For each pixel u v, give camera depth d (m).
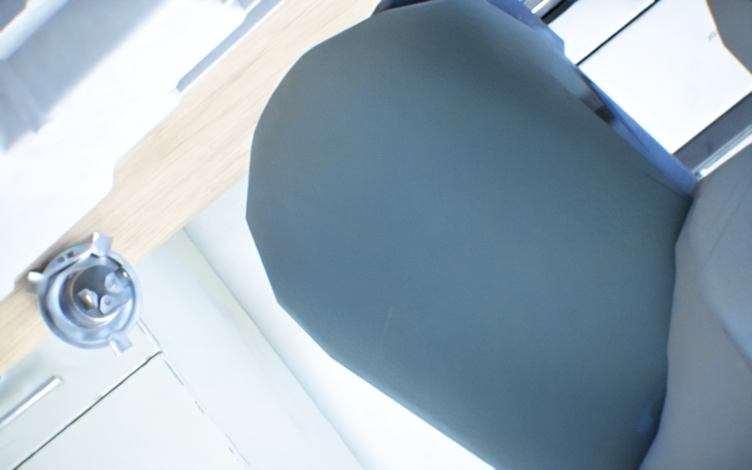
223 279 2.784
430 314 0.089
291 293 0.095
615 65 2.202
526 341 0.087
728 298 0.082
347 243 0.090
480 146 0.088
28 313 0.700
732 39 0.081
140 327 2.163
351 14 0.641
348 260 0.090
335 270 0.091
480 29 0.093
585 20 2.201
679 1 2.192
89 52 0.415
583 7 2.203
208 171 0.697
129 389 2.159
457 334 0.088
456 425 0.093
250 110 0.662
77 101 0.422
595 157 0.088
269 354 2.687
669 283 0.085
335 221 0.090
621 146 0.089
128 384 2.160
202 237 2.796
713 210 0.086
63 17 0.417
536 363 0.087
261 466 2.185
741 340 0.080
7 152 0.423
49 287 0.656
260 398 2.434
